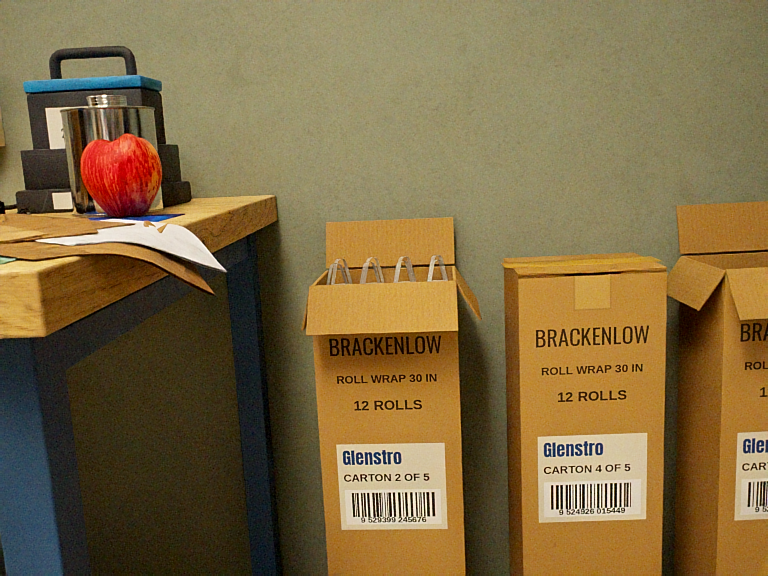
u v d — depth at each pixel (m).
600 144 1.129
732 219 1.117
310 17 1.113
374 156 1.146
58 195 0.953
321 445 1.036
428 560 1.055
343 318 0.969
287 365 1.210
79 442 1.248
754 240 1.114
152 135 0.870
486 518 1.243
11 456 0.493
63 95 0.950
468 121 1.131
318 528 1.258
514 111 1.126
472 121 1.131
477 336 1.189
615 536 1.051
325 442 1.035
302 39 1.119
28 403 0.486
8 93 1.151
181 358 1.215
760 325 0.982
